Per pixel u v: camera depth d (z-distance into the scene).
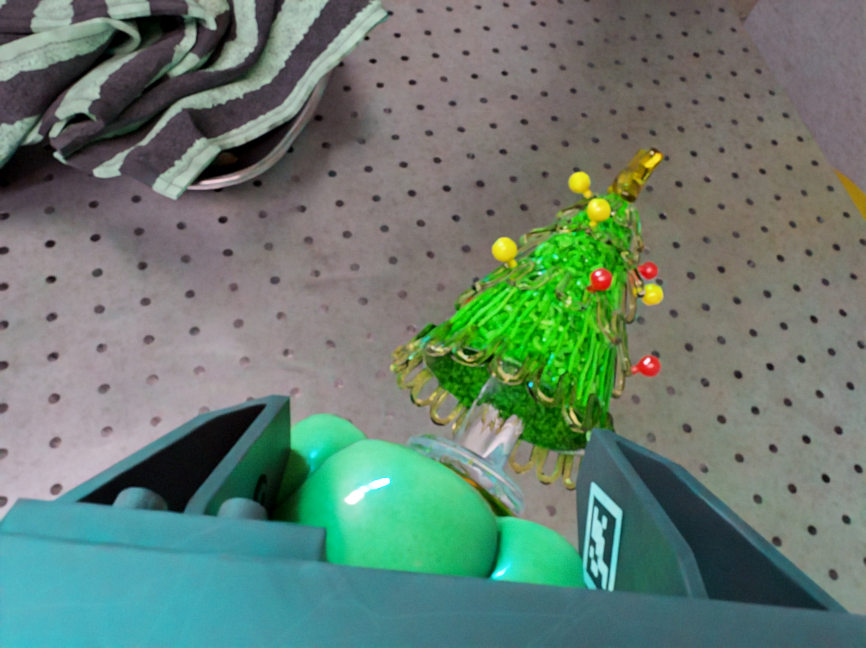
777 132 0.522
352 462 0.103
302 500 0.102
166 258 0.395
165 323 0.377
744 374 0.419
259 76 0.442
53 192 0.404
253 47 0.423
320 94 0.421
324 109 0.465
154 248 0.397
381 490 0.098
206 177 0.381
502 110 0.489
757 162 0.504
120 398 0.355
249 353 0.377
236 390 0.366
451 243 0.430
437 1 0.532
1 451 0.337
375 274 0.412
